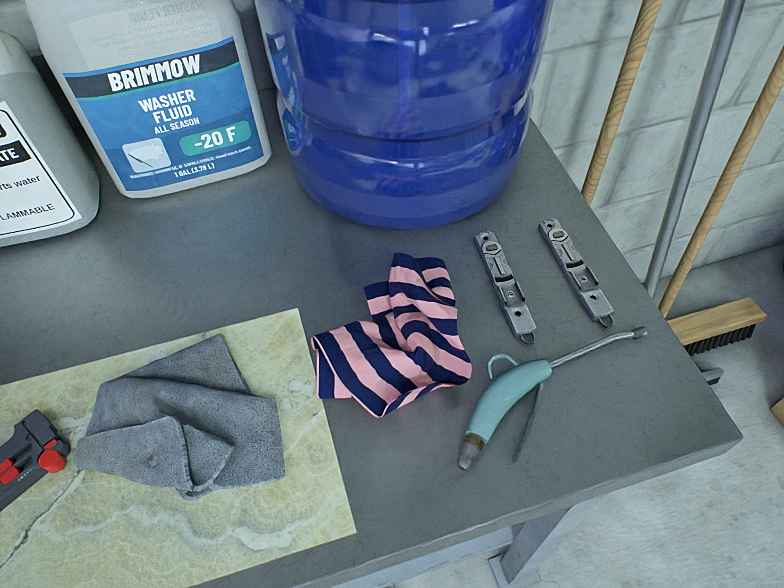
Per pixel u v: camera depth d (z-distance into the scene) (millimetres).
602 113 1046
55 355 564
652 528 1270
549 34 878
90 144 727
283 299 596
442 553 1060
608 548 1249
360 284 605
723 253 1624
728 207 1434
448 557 1056
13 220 608
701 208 1400
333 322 580
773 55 1058
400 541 466
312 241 637
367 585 1033
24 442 498
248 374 547
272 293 600
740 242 1602
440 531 470
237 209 664
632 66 826
